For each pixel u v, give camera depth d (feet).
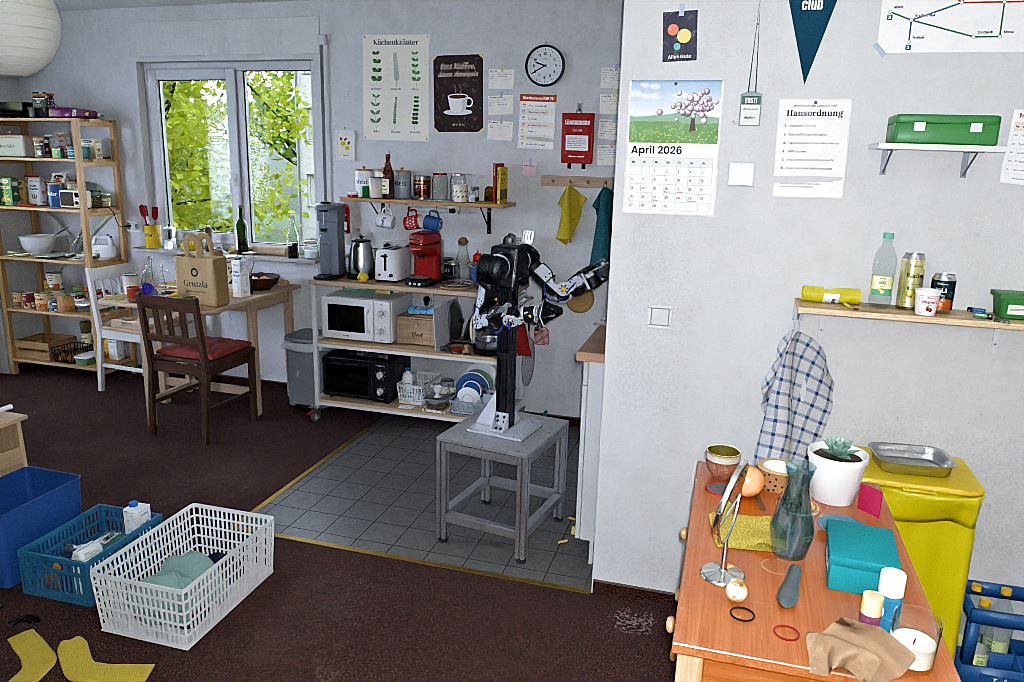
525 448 9.893
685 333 8.428
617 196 8.309
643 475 8.931
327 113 15.215
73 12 16.358
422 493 12.069
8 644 8.148
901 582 4.288
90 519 10.004
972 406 7.762
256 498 11.740
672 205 8.161
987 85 7.111
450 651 8.275
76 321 18.209
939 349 7.733
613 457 8.987
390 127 14.898
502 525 10.147
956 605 7.270
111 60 16.352
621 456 8.956
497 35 13.940
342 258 14.766
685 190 8.092
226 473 12.601
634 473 8.957
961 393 7.765
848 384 8.060
